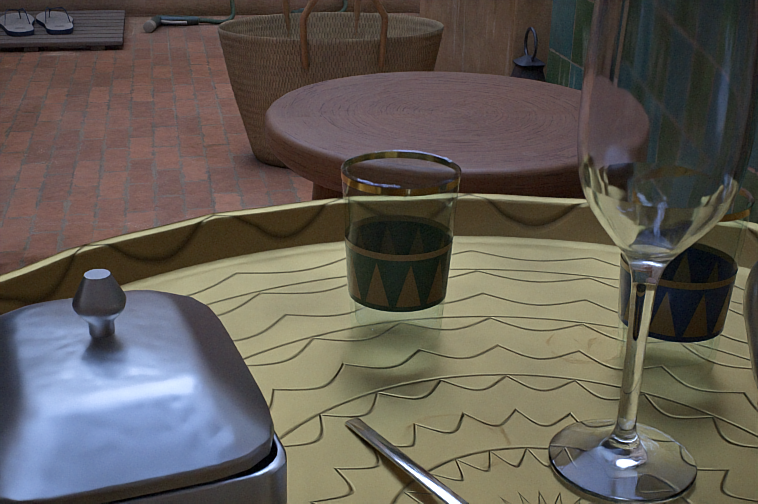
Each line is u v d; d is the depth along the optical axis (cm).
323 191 92.6
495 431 44.0
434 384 47.6
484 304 55.4
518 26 178.2
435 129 80.1
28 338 33.1
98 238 169.1
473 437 43.6
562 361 49.8
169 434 29.7
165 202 185.1
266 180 197.2
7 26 306.4
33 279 52.4
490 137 78.4
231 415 30.7
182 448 29.5
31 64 280.8
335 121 81.6
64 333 33.1
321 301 55.3
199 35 321.2
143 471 28.8
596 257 61.7
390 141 76.9
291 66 191.4
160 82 265.4
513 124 81.8
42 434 29.0
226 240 59.8
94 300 31.9
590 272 59.6
